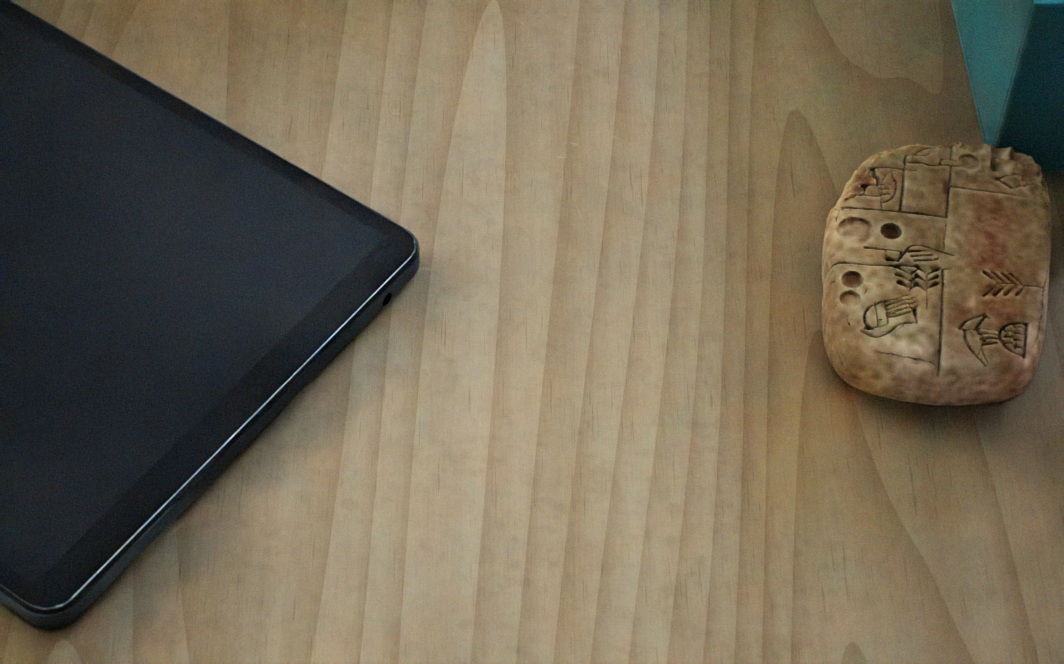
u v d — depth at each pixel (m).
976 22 0.669
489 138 0.659
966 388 0.589
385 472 0.583
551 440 0.592
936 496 0.585
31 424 0.579
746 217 0.644
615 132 0.663
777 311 0.622
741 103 0.672
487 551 0.569
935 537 0.577
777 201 0.648
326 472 0.583
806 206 0.647
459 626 0.555
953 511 0.582
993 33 0.650
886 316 0.594
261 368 0.593
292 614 0.556
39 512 0.562
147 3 0.690
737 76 0.679
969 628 0.560
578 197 0.646
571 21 0.692
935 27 0.696
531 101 0.669
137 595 0.557
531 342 0.612
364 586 0.562
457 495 0.580
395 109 0.665
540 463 0.587
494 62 0.679
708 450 0.592
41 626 0.548
